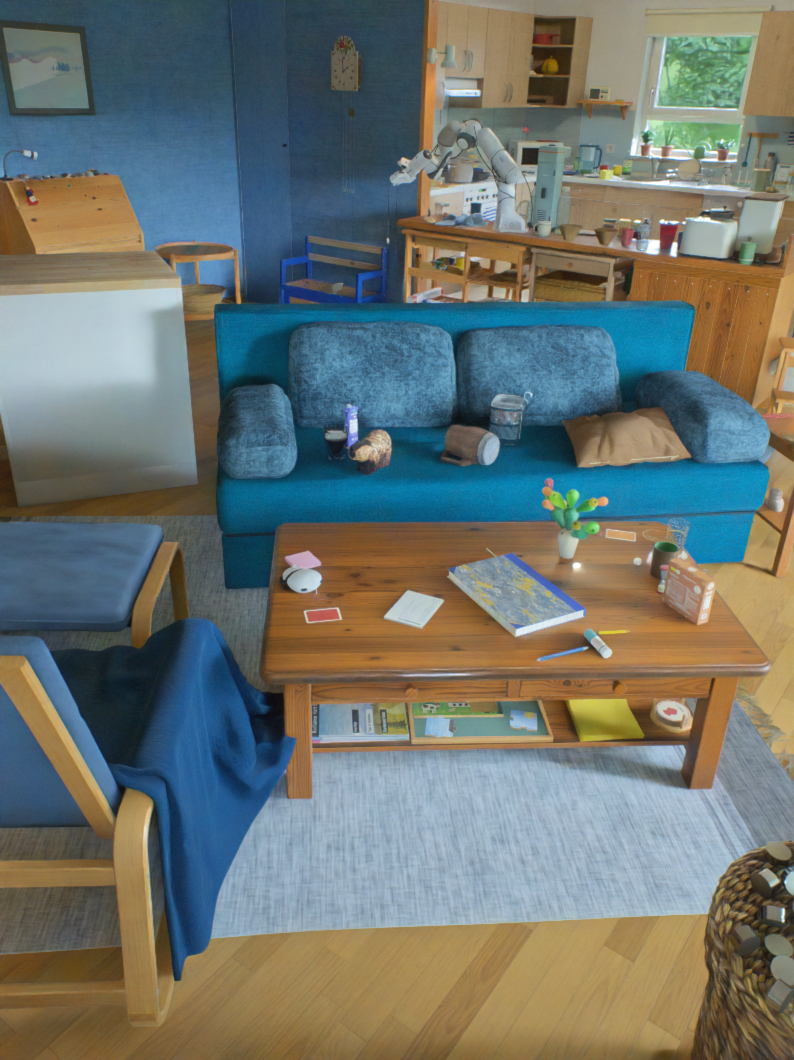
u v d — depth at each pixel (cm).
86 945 191.6
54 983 166.8
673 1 781.9
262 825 222.6
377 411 346.1
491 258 556.1
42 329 352.4
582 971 189.9
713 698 224.2
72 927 195.5
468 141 529.8
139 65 597.9
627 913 202.7
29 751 144.9
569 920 201.1
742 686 281.3
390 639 219.2
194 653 198.8
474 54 737.6
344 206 642.3
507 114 866.4
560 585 245.3
